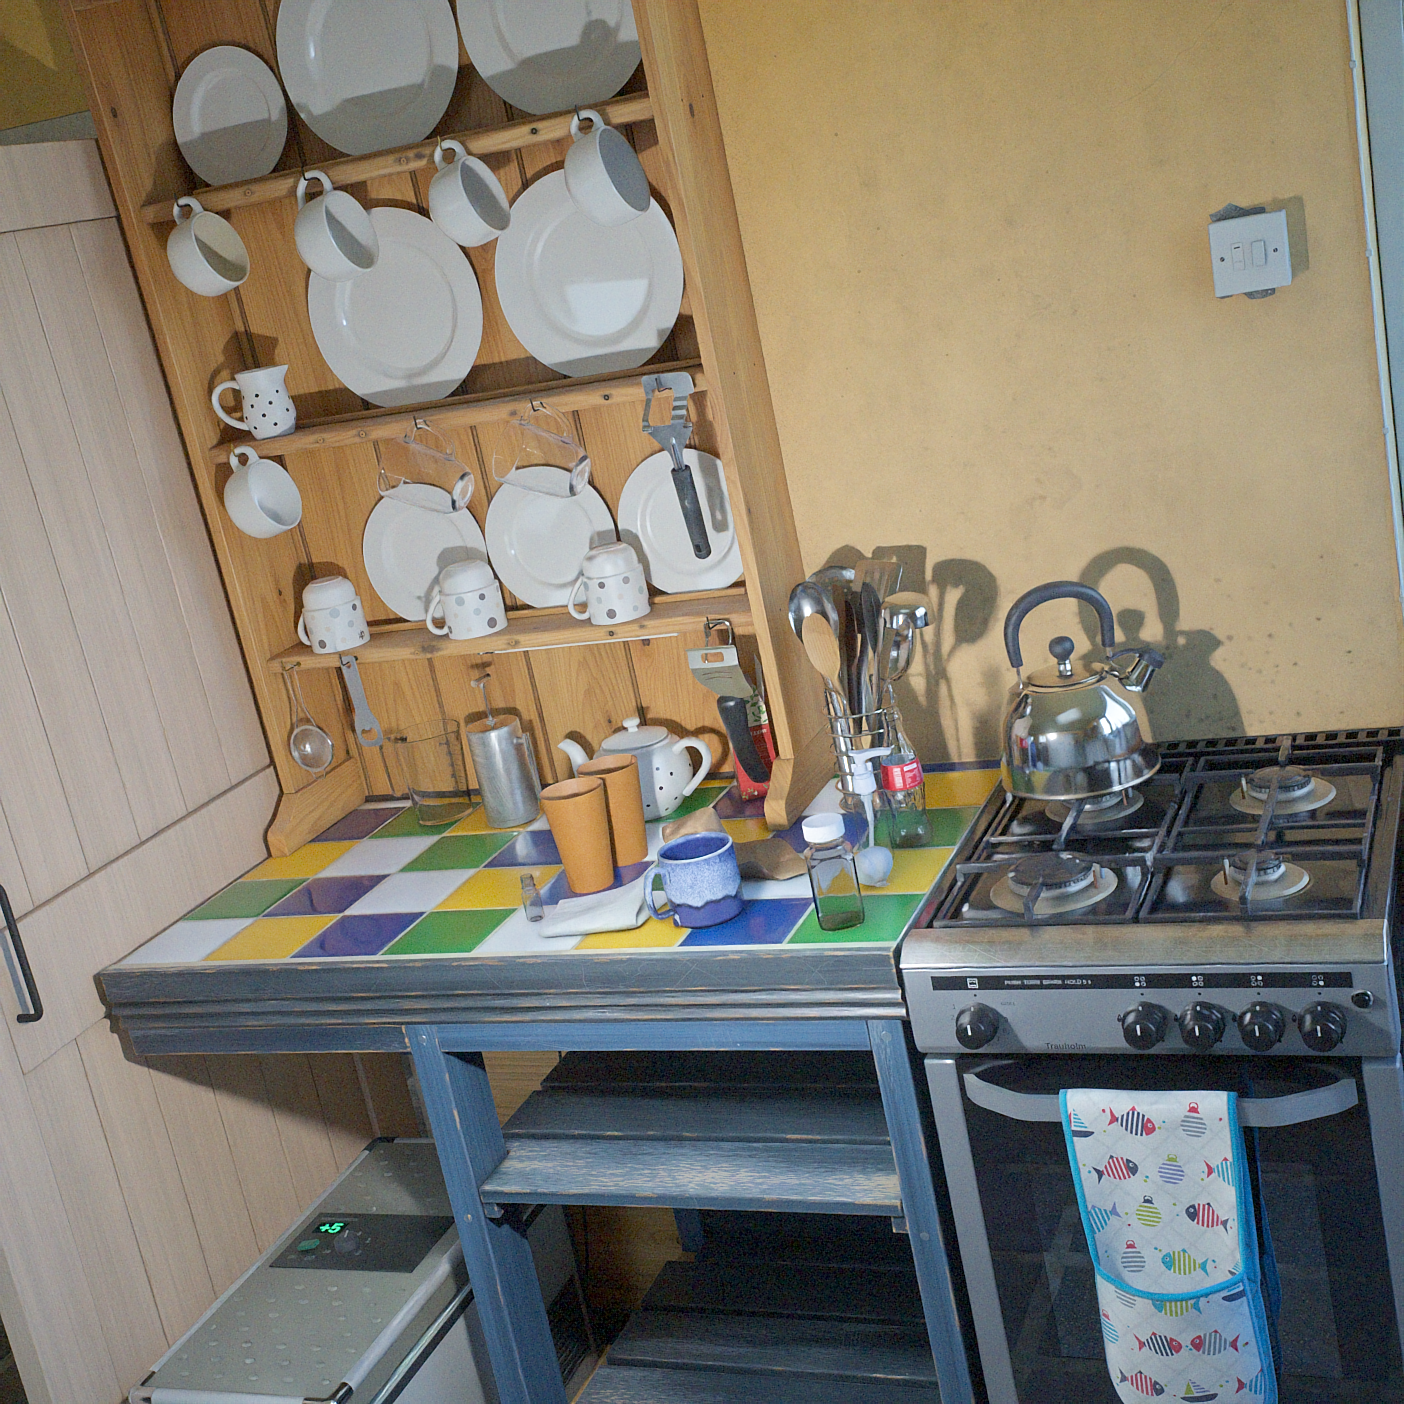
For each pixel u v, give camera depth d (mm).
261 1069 2853
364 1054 3073
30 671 2480
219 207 2601
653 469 2629
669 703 2760
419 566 2822
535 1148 2484
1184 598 2451
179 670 2744
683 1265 2965
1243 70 2227
